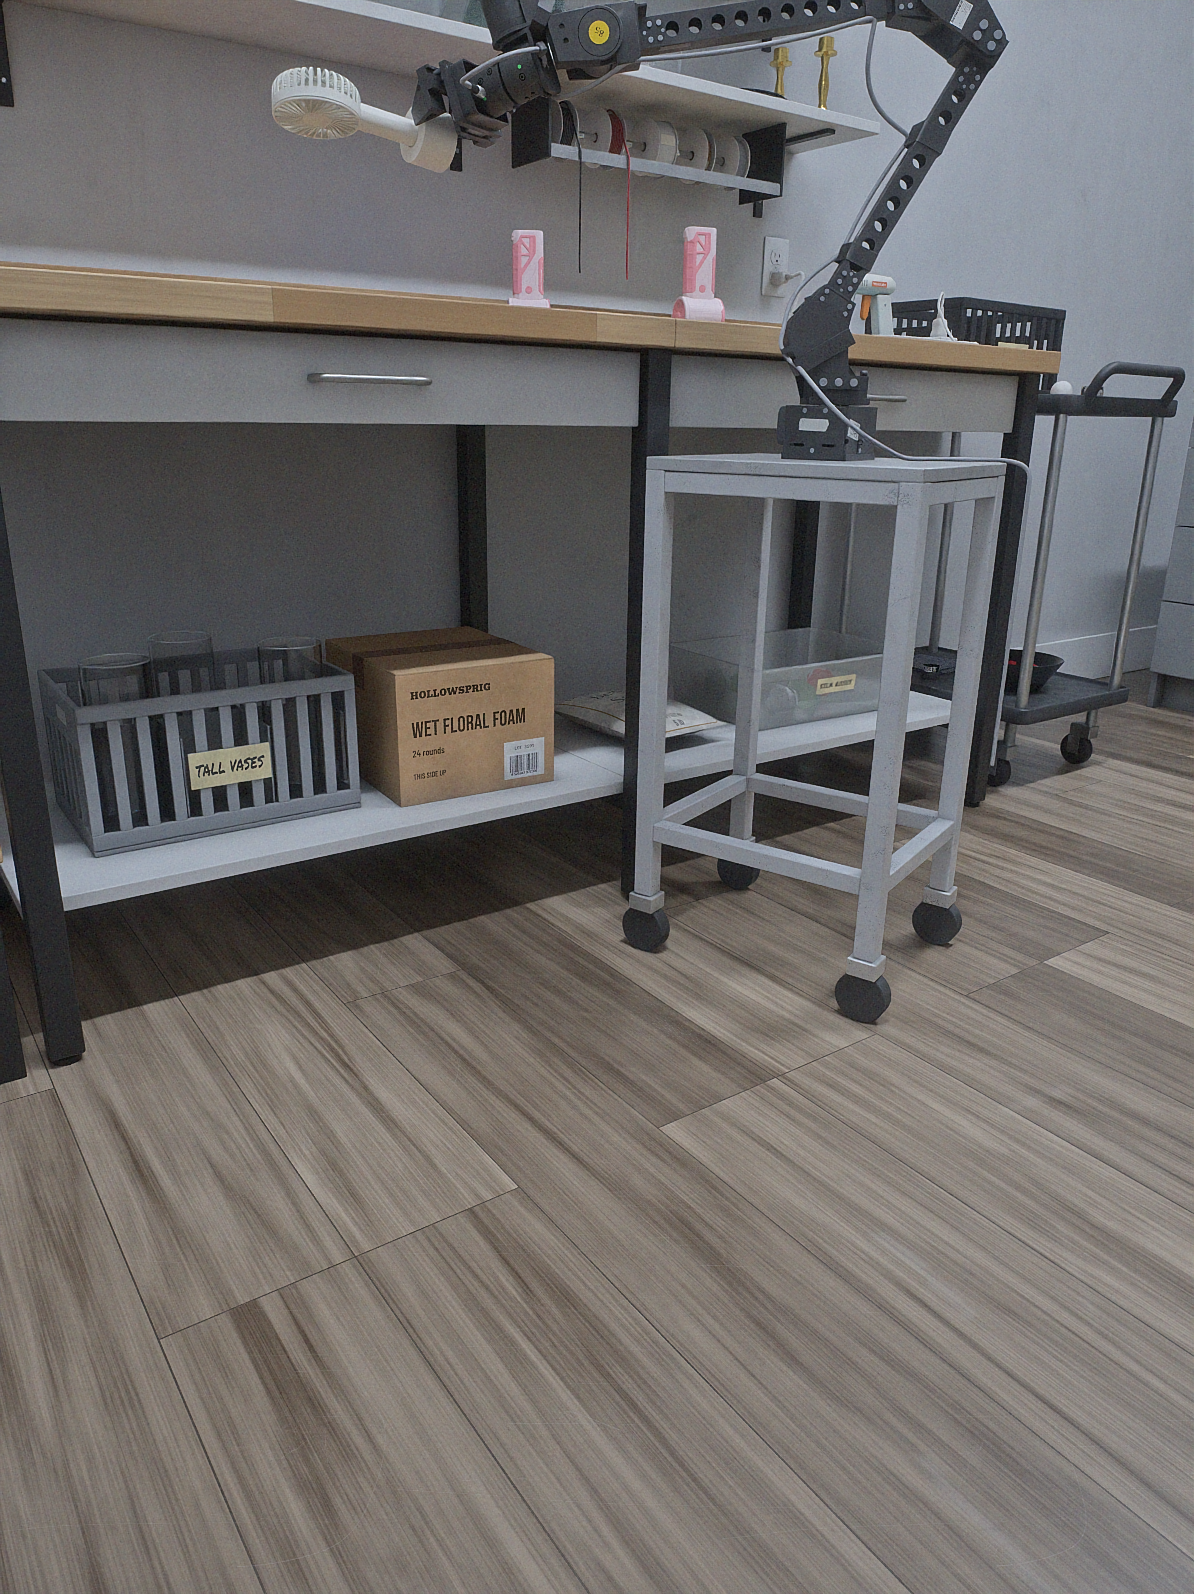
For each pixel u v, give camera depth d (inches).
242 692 58.15
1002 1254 41.36
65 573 67.39
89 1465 32.31
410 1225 42.40
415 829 61.79
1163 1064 53.93
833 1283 39.86
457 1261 40.62
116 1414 34.02
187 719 61.94
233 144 66.19
